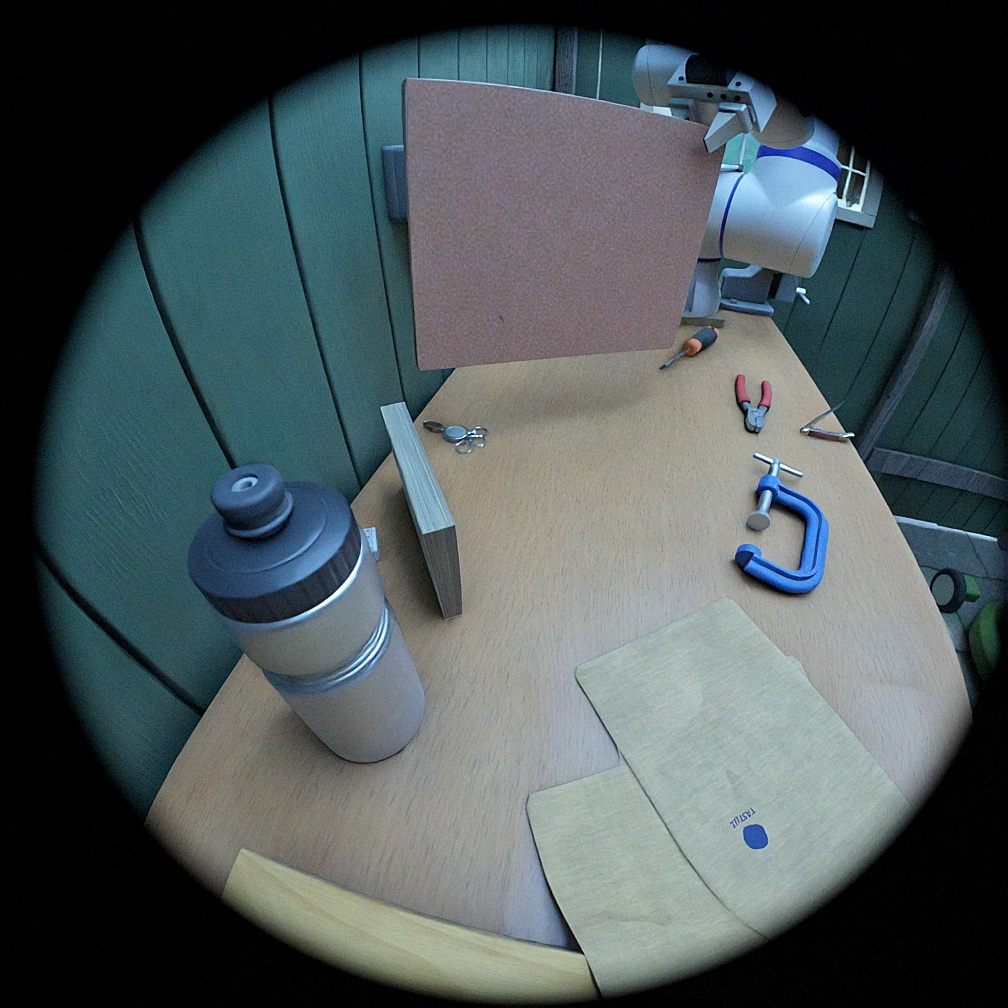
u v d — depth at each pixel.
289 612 0.154
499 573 0.386
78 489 0.188
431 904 0.212
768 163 0.643
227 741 0.270
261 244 0.279
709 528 0.435
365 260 0.410
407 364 0.548
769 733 0.283
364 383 0.456
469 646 0.333
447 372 0.691
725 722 0.289
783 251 0.687
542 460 0.513
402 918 0.180
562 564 0.396
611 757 0.276
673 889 0.212
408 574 0.383
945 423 1.396
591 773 0.268
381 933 0.174
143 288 0.201
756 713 0.294
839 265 1.173
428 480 0.314
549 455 0.520
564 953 0.172
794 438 0.567
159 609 0.251
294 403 0.353
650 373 0.694
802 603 0.368
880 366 1.339
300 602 0.153
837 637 0.343
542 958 0.170
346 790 0.255
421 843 0.236
